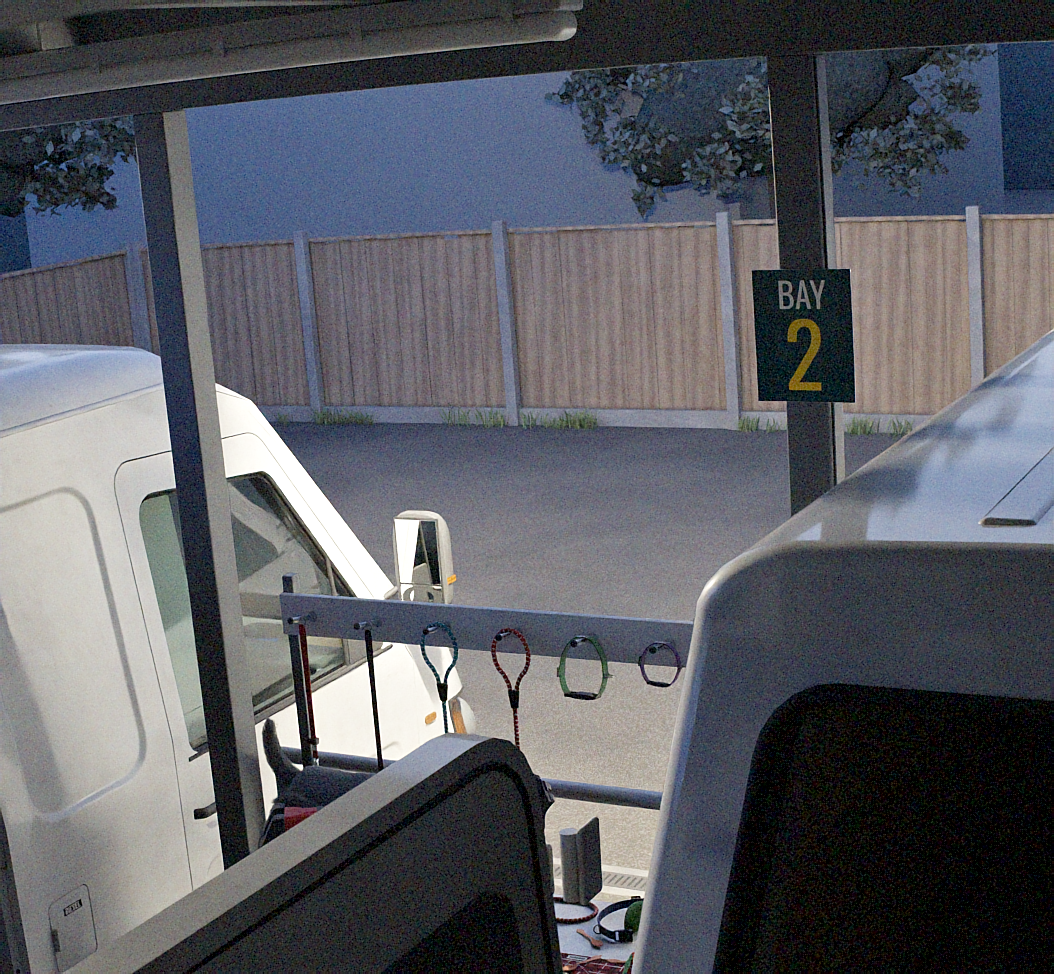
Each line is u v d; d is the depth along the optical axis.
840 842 2.832
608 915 4.124
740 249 16.097
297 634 4.390
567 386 17.405
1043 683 2.104
